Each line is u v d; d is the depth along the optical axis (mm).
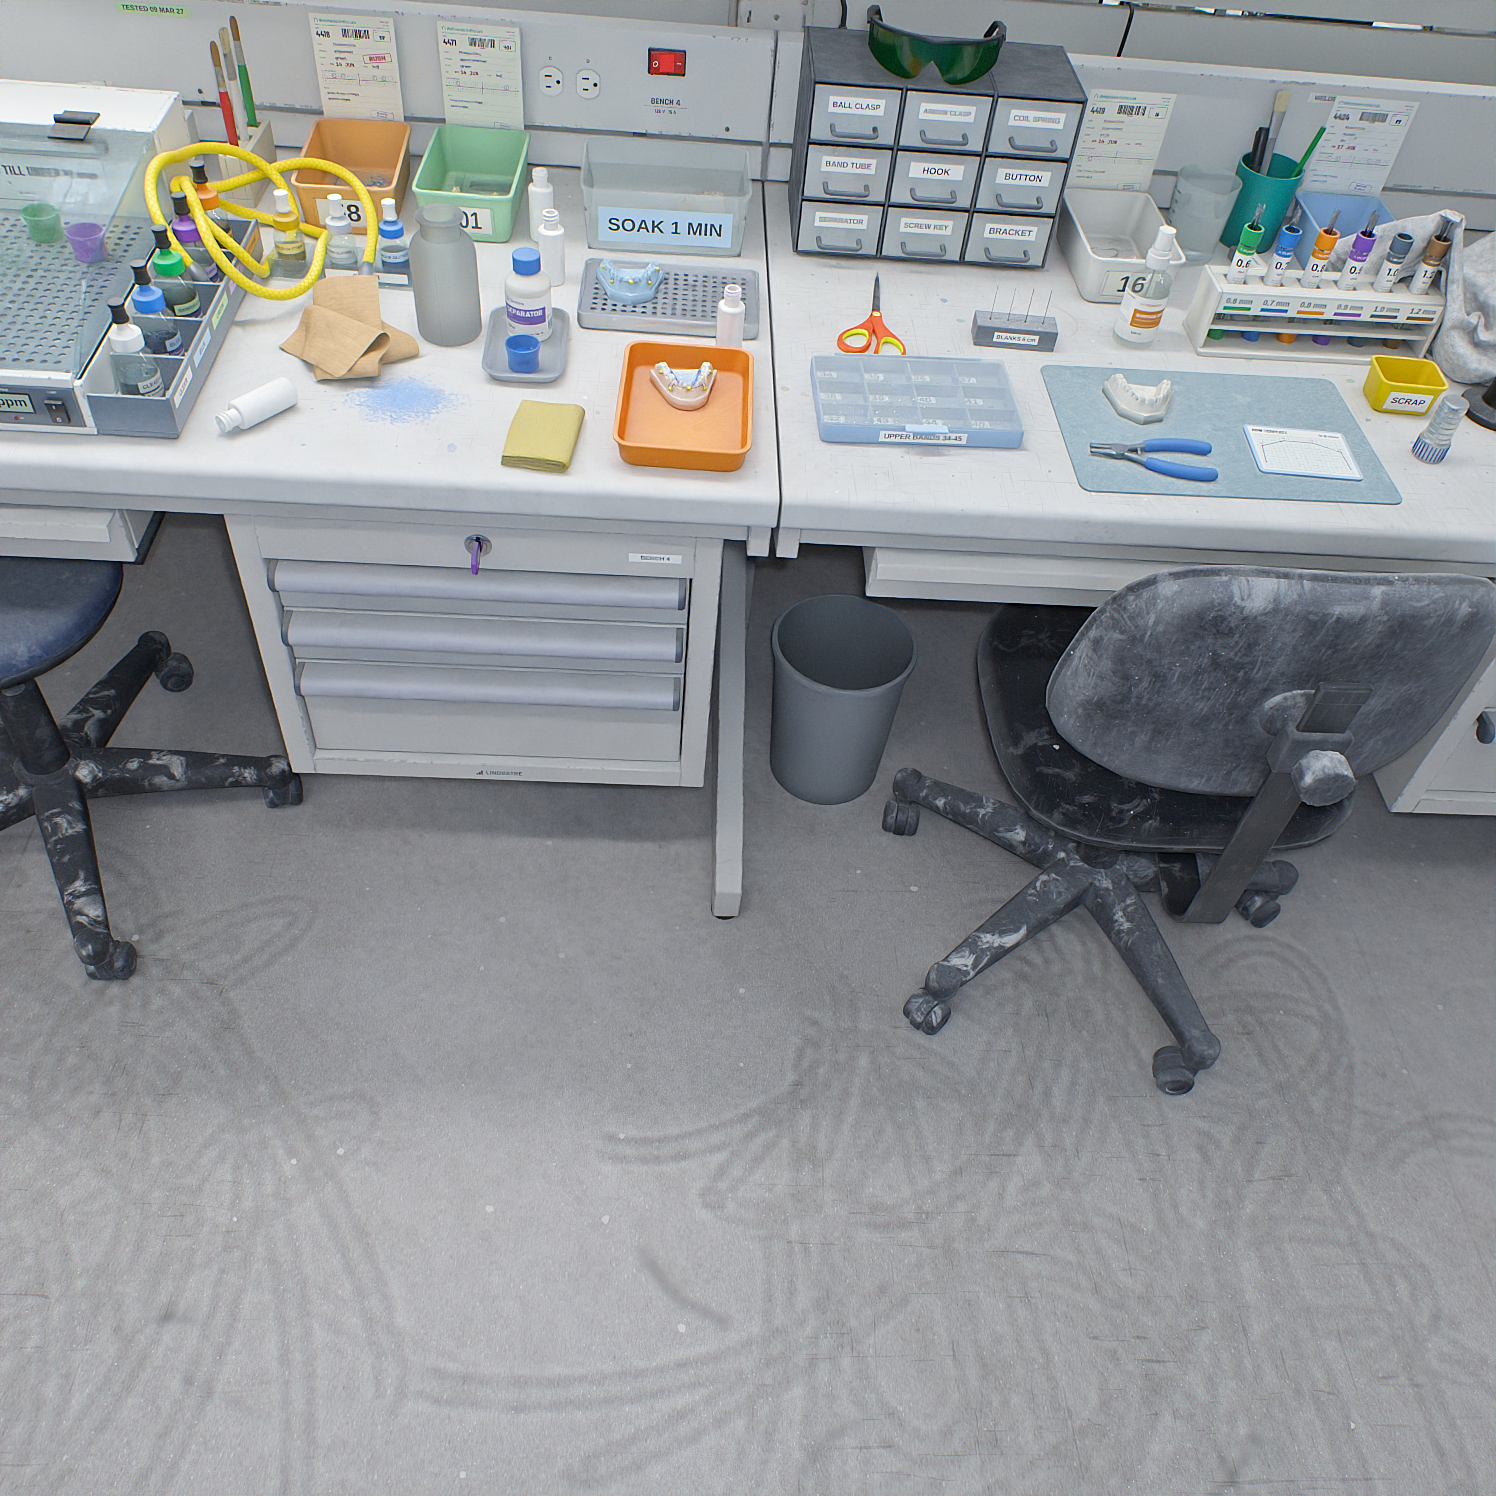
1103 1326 1597
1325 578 1225
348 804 2040
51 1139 1648
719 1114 1743
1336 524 1318
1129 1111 1794
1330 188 1697
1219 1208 1710
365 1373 1496
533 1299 1565
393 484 1250
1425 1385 1580
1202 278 1505
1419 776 1667
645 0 1956
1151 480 1338
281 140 1666
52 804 1823
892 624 2030
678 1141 1713
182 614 2291
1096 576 1370
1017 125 1482
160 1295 1534
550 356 1403
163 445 1251
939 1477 1471
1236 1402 1550
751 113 1641
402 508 1274
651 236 1554
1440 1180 1762
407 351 1372
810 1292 1596
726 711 1971
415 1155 1672
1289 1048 1881
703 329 1448
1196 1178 1736
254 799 2032
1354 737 1395
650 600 1391
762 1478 1456
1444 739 1616
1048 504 1301
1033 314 1549
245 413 1259
